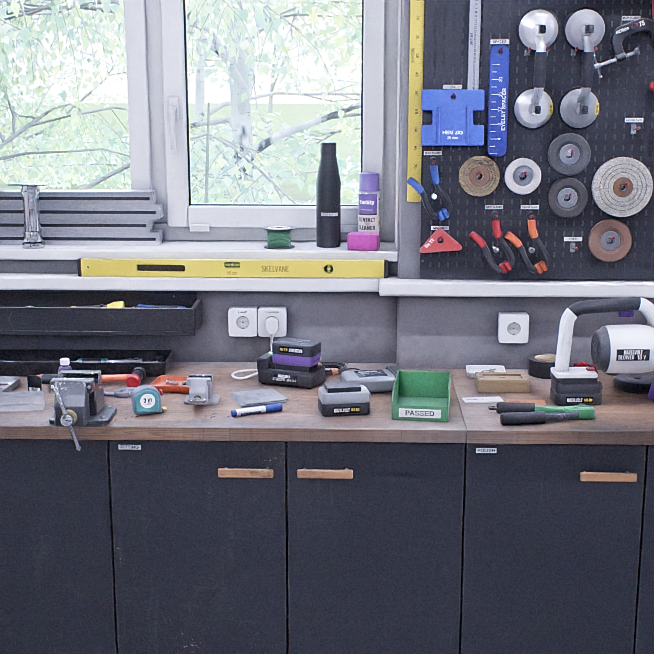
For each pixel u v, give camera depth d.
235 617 2.849
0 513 2.804
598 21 2.994
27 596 2.852
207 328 3.321
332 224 3.267
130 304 3.308
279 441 2.742
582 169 3.084
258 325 3.268
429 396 2.959
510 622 2.831
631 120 3.078
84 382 2.666
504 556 2.792
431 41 3.046
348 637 2.853
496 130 3.072
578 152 3.081
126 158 8.126
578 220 3.143
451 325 3.237
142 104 3.318
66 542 2.816
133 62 3.292
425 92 3.046
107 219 3.314
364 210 3.300
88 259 3.231
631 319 3.218
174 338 3.331
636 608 2.825
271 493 2.772
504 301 3.217
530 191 3.102
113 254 3.248
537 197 3.132
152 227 3.387
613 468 2.732
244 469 2.722
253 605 2.840
